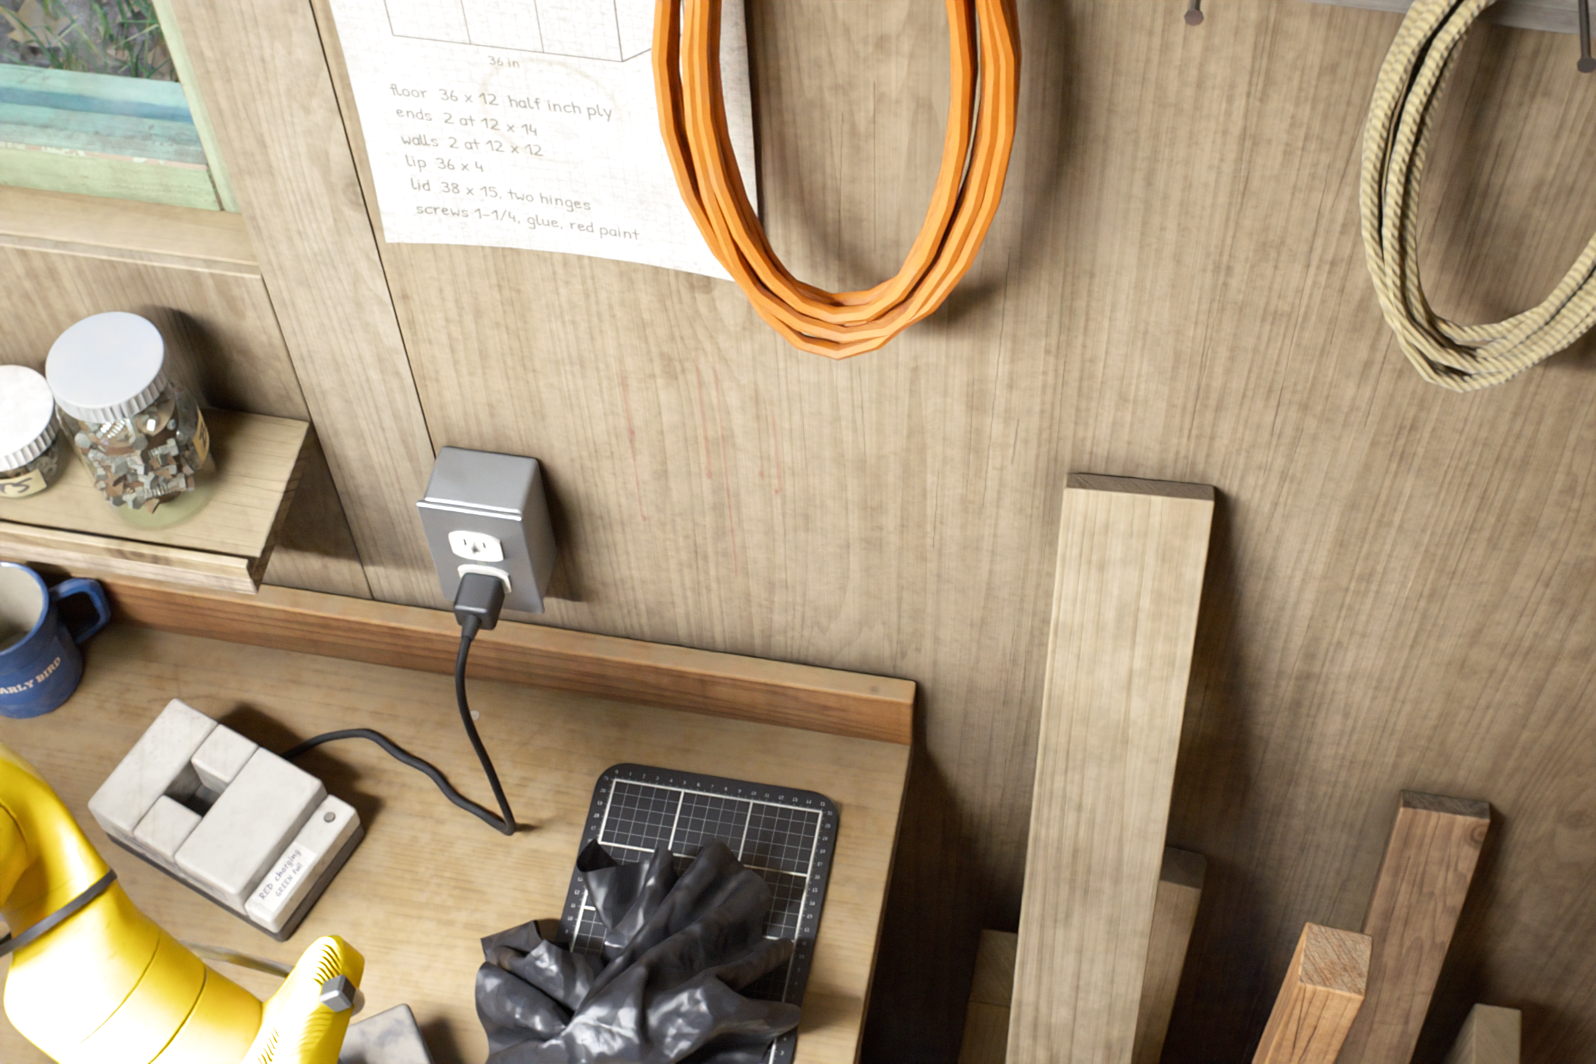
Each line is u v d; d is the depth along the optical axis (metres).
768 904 1.544
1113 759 1.455
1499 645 1.437
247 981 1.552
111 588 1.665
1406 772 1.589
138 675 1.689
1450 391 1.240
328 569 1.627
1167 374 1.273
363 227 1.294
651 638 1.624
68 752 1.654
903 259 1.232
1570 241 1.127
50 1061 1.522
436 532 1.455
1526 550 1.348
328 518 1.568
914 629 1.549
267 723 1.664
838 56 1.115
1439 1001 1.894
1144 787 1.465
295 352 1.409
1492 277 1.159
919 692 1.619
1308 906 1.790
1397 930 1.677
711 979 1.440
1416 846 1.617
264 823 1.550
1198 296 1.213
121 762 1.580
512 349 1.365
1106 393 1.297
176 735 1.589
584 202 1.238
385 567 1.610
